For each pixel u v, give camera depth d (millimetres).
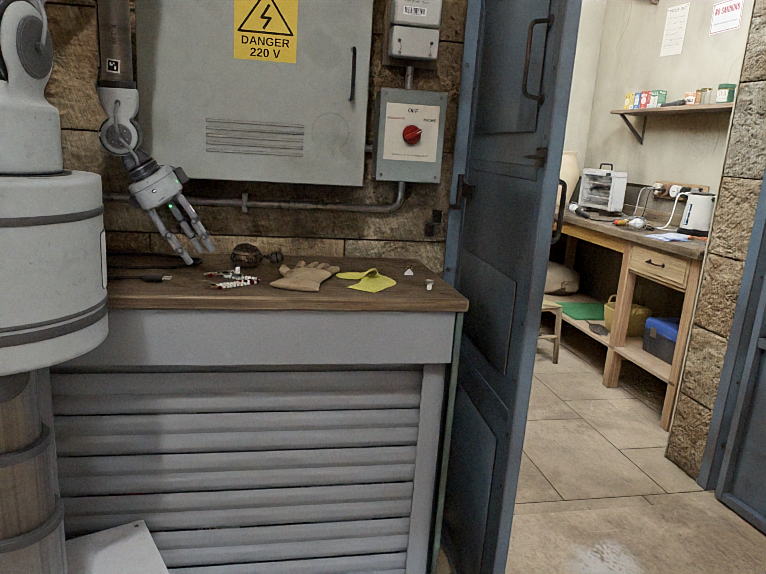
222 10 1411
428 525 1573
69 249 838
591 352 3844
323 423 1492
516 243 1330
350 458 1521
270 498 1497
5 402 907
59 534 1019
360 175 1572
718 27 3183
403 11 1582
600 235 3363
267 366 1446
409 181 1678
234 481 1476
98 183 902
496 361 1419
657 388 3305
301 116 1507
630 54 3962
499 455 1397
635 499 2206
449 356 1421
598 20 4272
